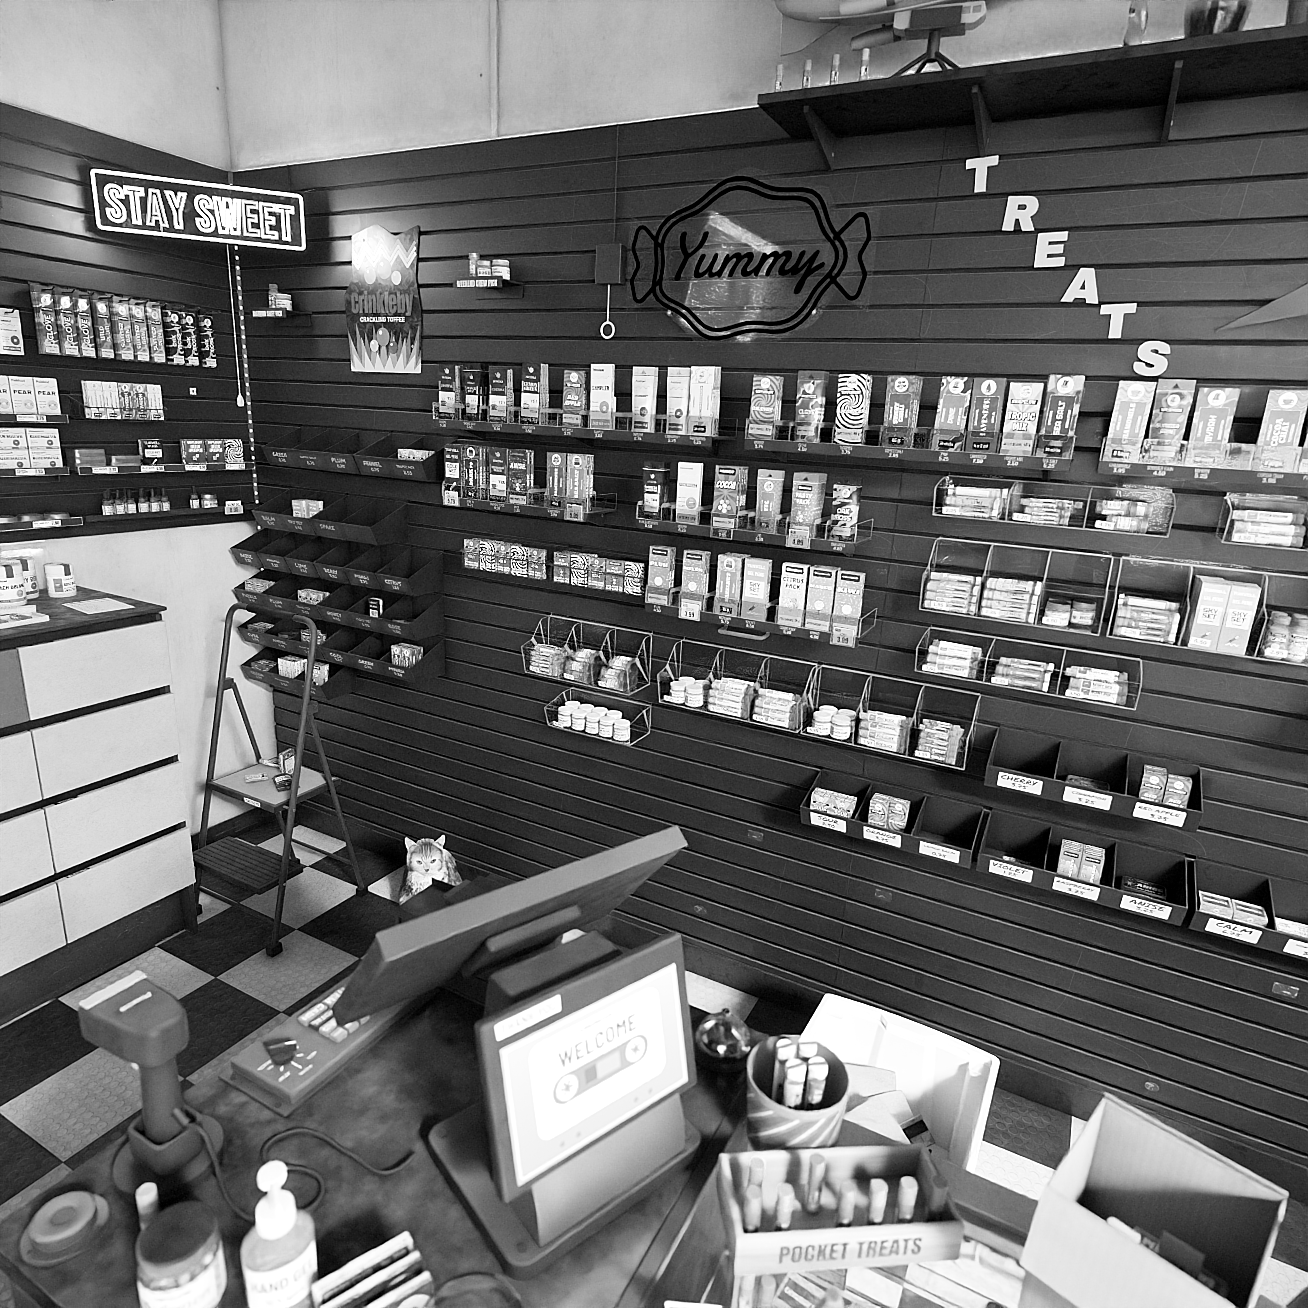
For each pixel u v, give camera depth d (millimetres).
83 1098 2132
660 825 2671
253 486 3205
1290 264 1650
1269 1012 1963
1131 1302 661
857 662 2245
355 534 2806
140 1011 848
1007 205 1844
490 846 3074
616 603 2569
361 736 3249
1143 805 1842
